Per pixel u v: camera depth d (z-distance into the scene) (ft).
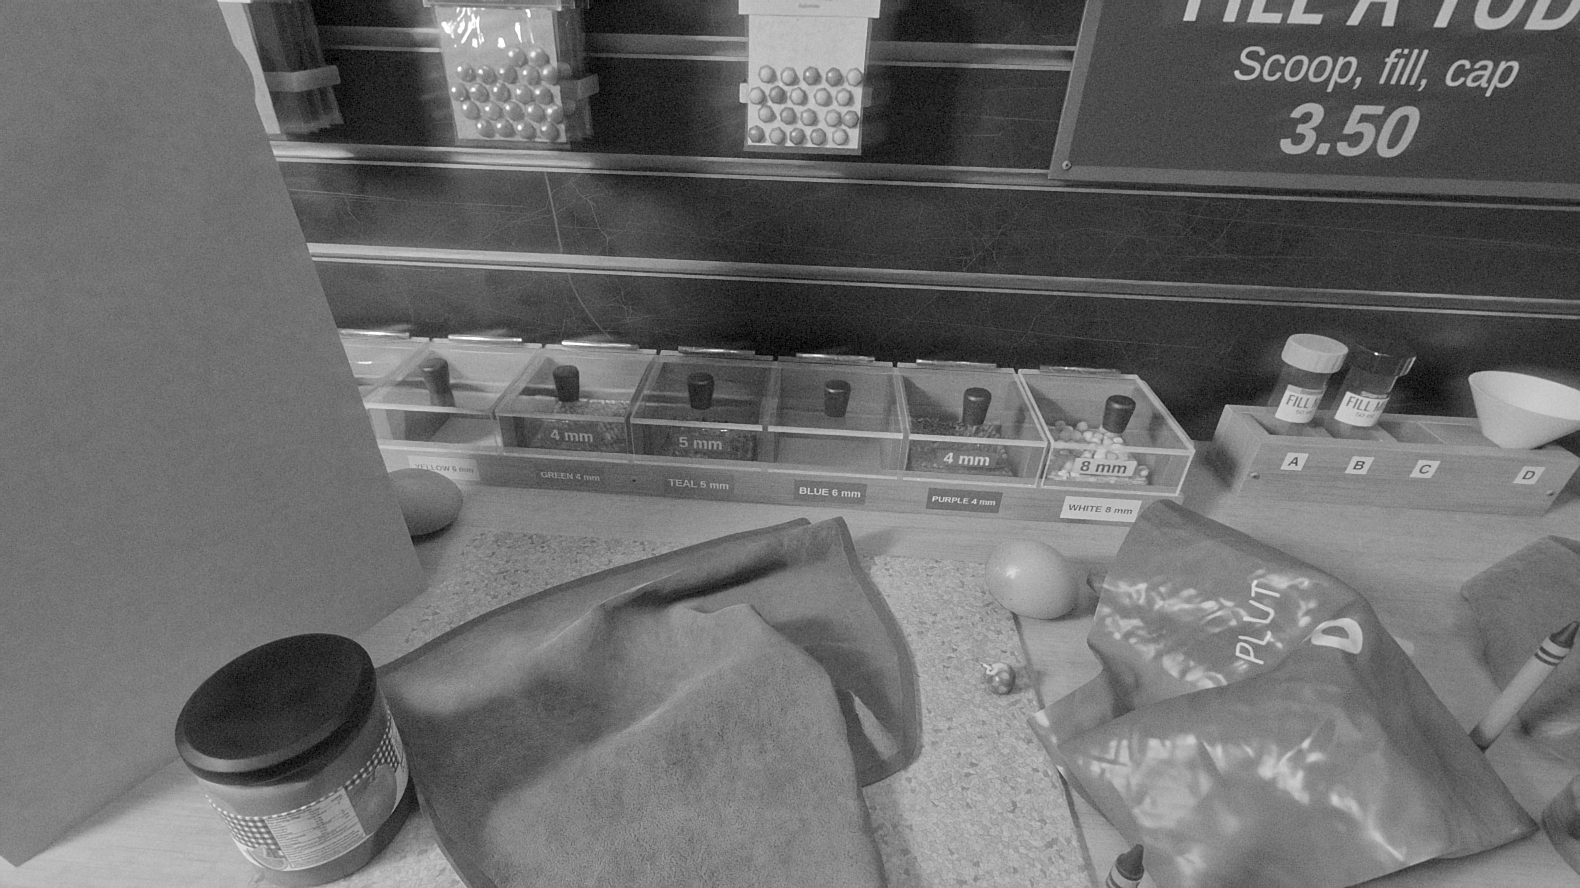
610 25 1.626
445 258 1.984
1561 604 1.379
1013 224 1.780
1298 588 1.138
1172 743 1.019
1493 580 1.447
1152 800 1.015
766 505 1.741
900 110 1.669
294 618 1.262
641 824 1.057
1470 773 1.016
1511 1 1.466
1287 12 1.504
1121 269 1.815
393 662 1.293
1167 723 1.037
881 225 1.806
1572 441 1.957
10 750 0.975
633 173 1.786
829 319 1.944
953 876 1.013
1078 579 1.544
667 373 1.930
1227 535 1.258
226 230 1.048
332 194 1.875
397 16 1.651
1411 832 0.834
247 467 1.143
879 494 1.705
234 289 1.074
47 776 1.015
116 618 1.042
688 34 1.624
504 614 1.398
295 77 1.541
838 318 1.940
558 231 1.878
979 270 1.845
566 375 1.646
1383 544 1.663
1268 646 1.145
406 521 1.542
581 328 2.014
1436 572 1.585
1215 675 1.198
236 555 1.159
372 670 0.968
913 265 1.851
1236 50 1.546
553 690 1.229
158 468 1.043
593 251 1.898
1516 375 1.792
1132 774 1.039
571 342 1.927
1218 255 1.780
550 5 1.393
